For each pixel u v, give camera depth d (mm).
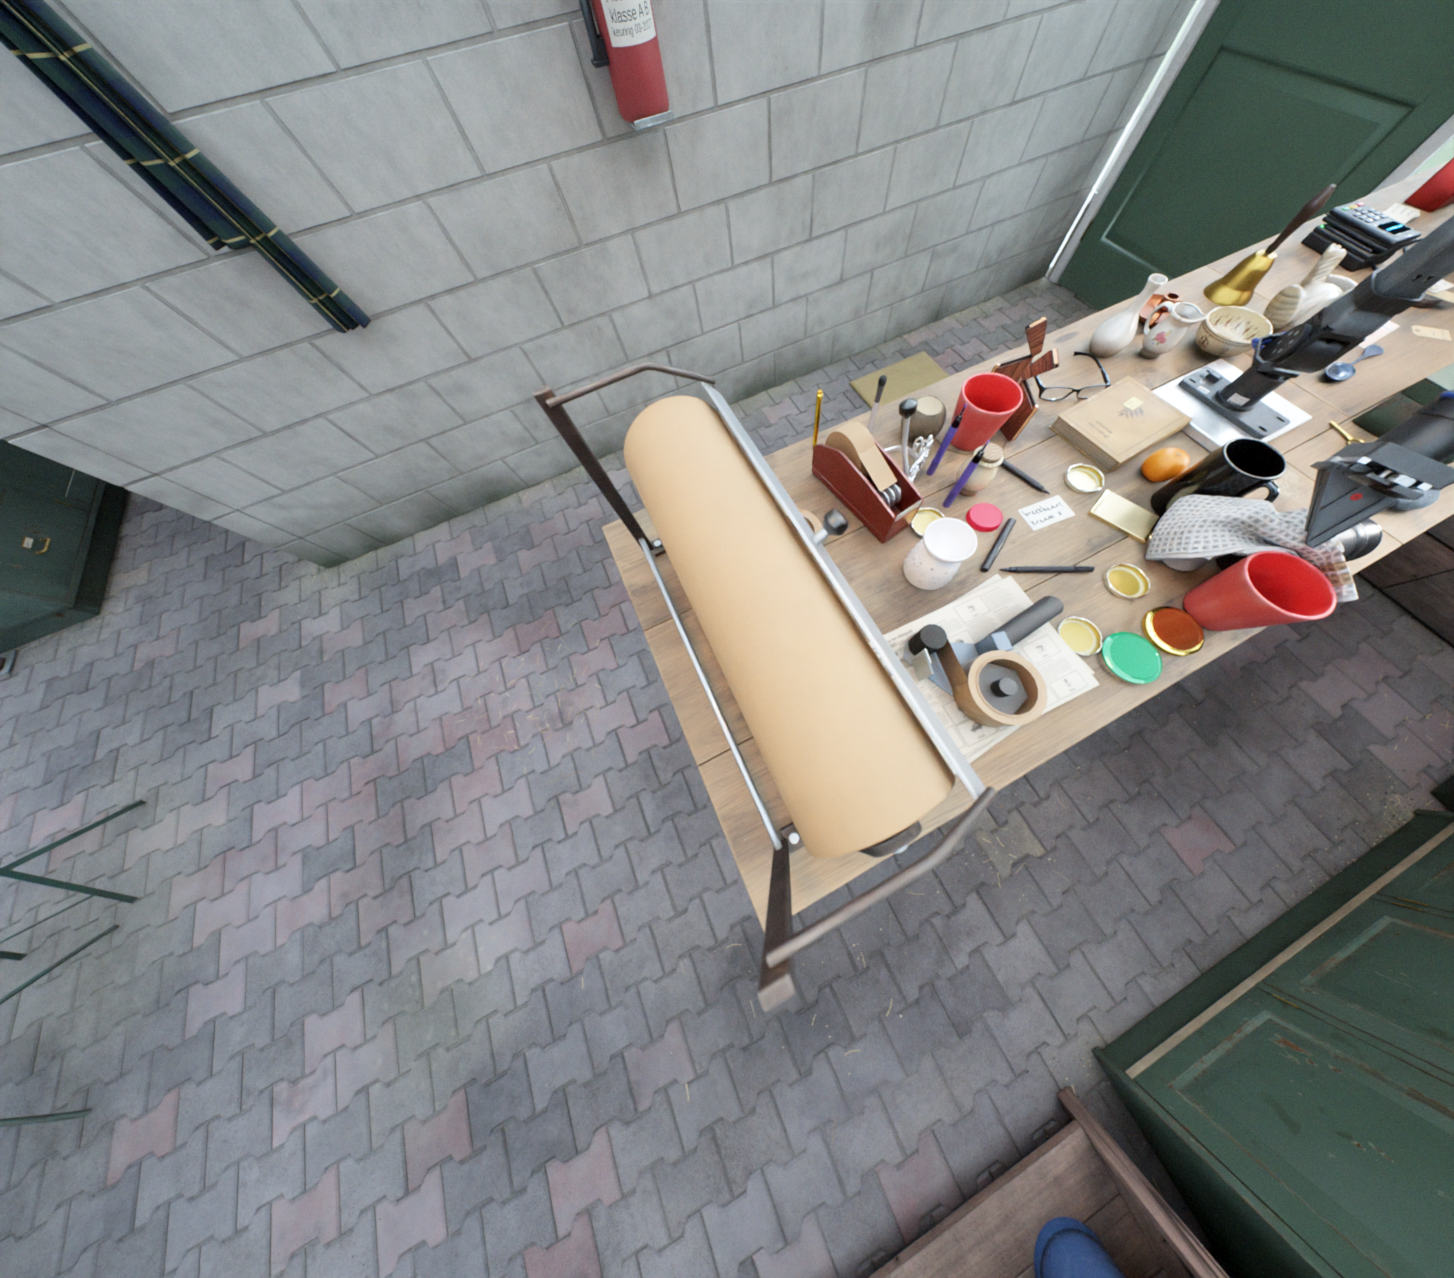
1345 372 712
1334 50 1296
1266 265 750
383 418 1409
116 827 1415
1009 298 2282
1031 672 451
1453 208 887
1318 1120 738
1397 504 589
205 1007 1193
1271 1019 917
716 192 1303
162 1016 1191
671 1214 975
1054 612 487
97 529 1909
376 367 1281
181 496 1331
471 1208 999
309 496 1513
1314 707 1338
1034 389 745
